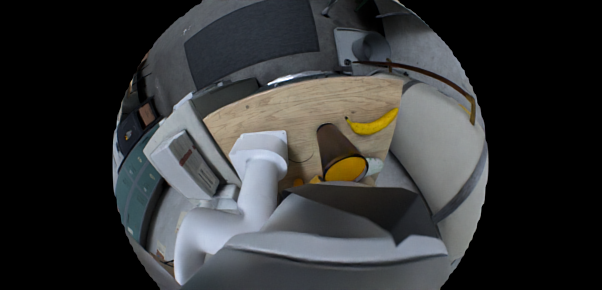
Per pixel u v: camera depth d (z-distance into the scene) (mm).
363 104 261
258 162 248
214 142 338
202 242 107
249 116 265
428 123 234
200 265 97
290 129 302
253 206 175
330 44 664
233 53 633
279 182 452
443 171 183
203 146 326
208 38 439
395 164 595
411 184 472
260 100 241
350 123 280
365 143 351
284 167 291
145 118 501
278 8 384
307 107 264
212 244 113
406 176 516
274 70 813
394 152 485
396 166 583
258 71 799
